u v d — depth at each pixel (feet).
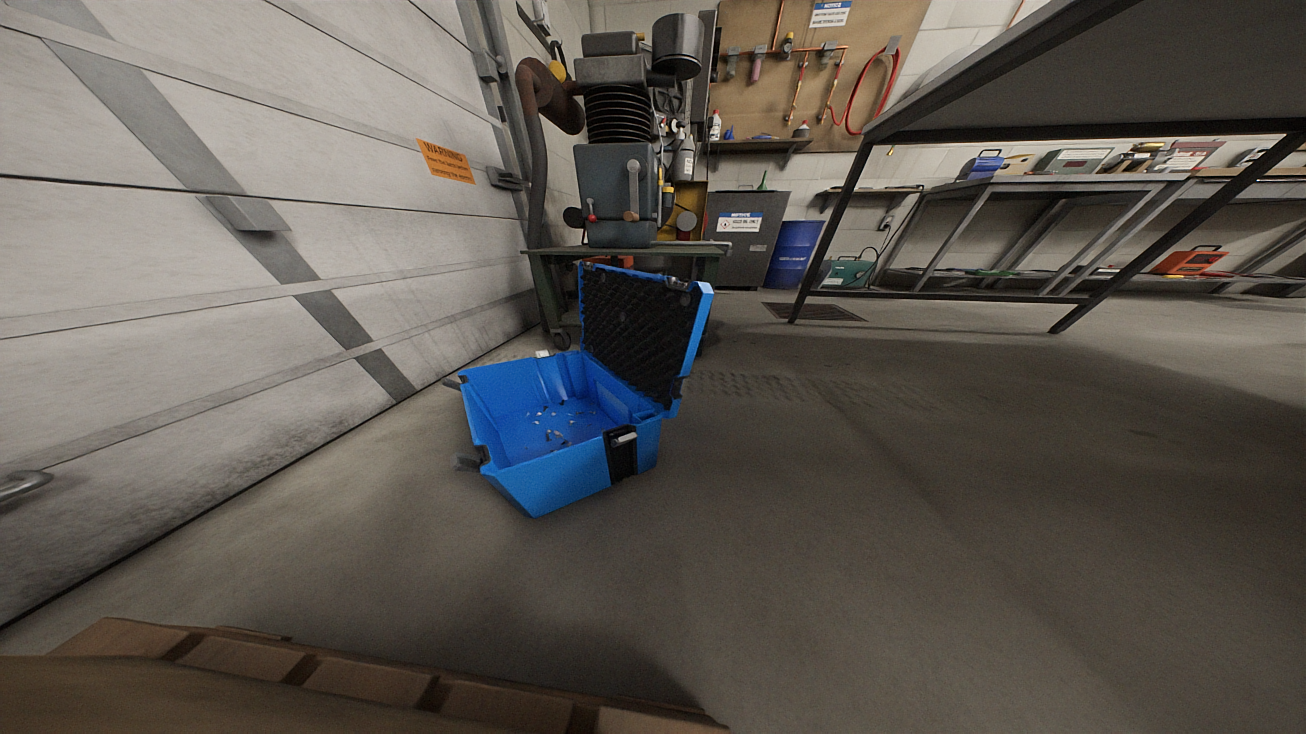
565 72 4.418
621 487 1.702
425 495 1.642
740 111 6.313
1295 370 3.264
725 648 1.042
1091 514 1.554
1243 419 2.376
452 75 2.641
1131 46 1.697
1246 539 1.430
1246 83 2.096
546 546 1.378
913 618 1.127
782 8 5.259
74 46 1.070
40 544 1.114
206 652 0.773
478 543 1.390
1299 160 5.932
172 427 1.378
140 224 1.241
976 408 2.505
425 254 2.578
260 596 1.182
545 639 1.062
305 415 1.869
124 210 1.203
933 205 7.167
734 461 1.902
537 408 2.452
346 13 1.843
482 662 1.004
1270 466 1.888
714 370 3.177
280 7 1.558
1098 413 2.445
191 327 1.399
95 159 1.134
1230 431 2.228
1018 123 2.862
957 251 7.823
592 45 2.189
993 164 5.911
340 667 0.748
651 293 1.361
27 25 0.993
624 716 0.675
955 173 6.684
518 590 1.208
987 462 1.907
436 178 2.600
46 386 1.093
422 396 2.637
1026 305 6.273
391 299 2.327
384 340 2.300
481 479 1.751
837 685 0.958
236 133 1.467
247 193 1.525
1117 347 3.913
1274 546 1.398
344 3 1.828
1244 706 0.920
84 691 0.489
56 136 1.061
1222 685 0.963
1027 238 7.433
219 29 1.381
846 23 5.318
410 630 1.084
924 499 1.636
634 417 1.493
